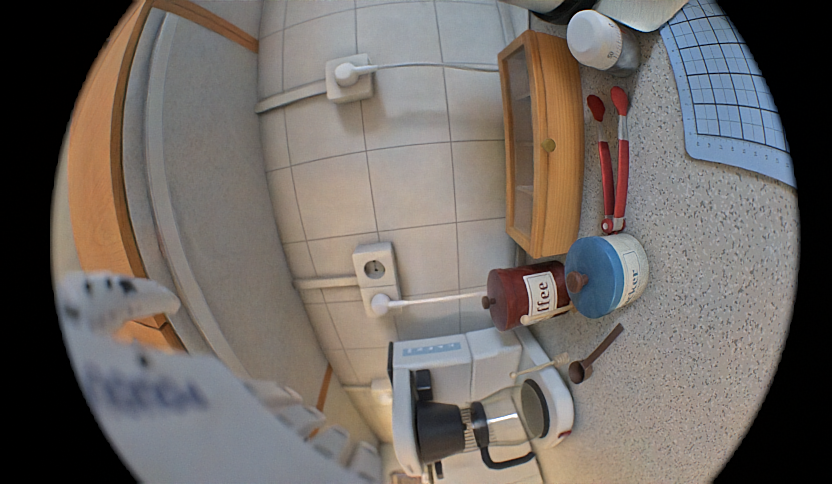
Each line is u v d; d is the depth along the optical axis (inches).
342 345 20.90
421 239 17.64
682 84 2.79
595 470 6.34
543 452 13.22
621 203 7.17
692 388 2.86
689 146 3.51
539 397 12.84
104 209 2.42
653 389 4.93
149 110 3.39
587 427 8.73
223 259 9.83
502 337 17.69
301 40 11.37
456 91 14.03
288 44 11.31
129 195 3.43
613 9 3.75
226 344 8.26
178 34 3.08
